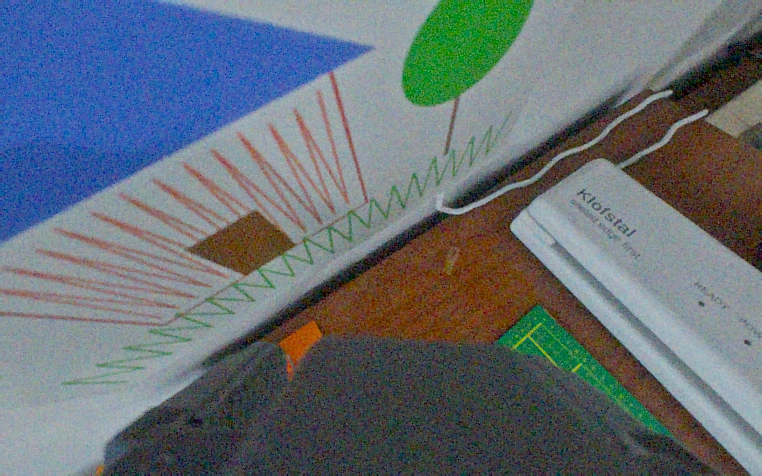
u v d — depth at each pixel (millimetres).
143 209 56
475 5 62
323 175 79
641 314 239
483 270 322
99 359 90
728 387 206
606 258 247
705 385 229
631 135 375
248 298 115
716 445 238
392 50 59
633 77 401
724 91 577
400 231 363
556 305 298
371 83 63
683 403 242
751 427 215
